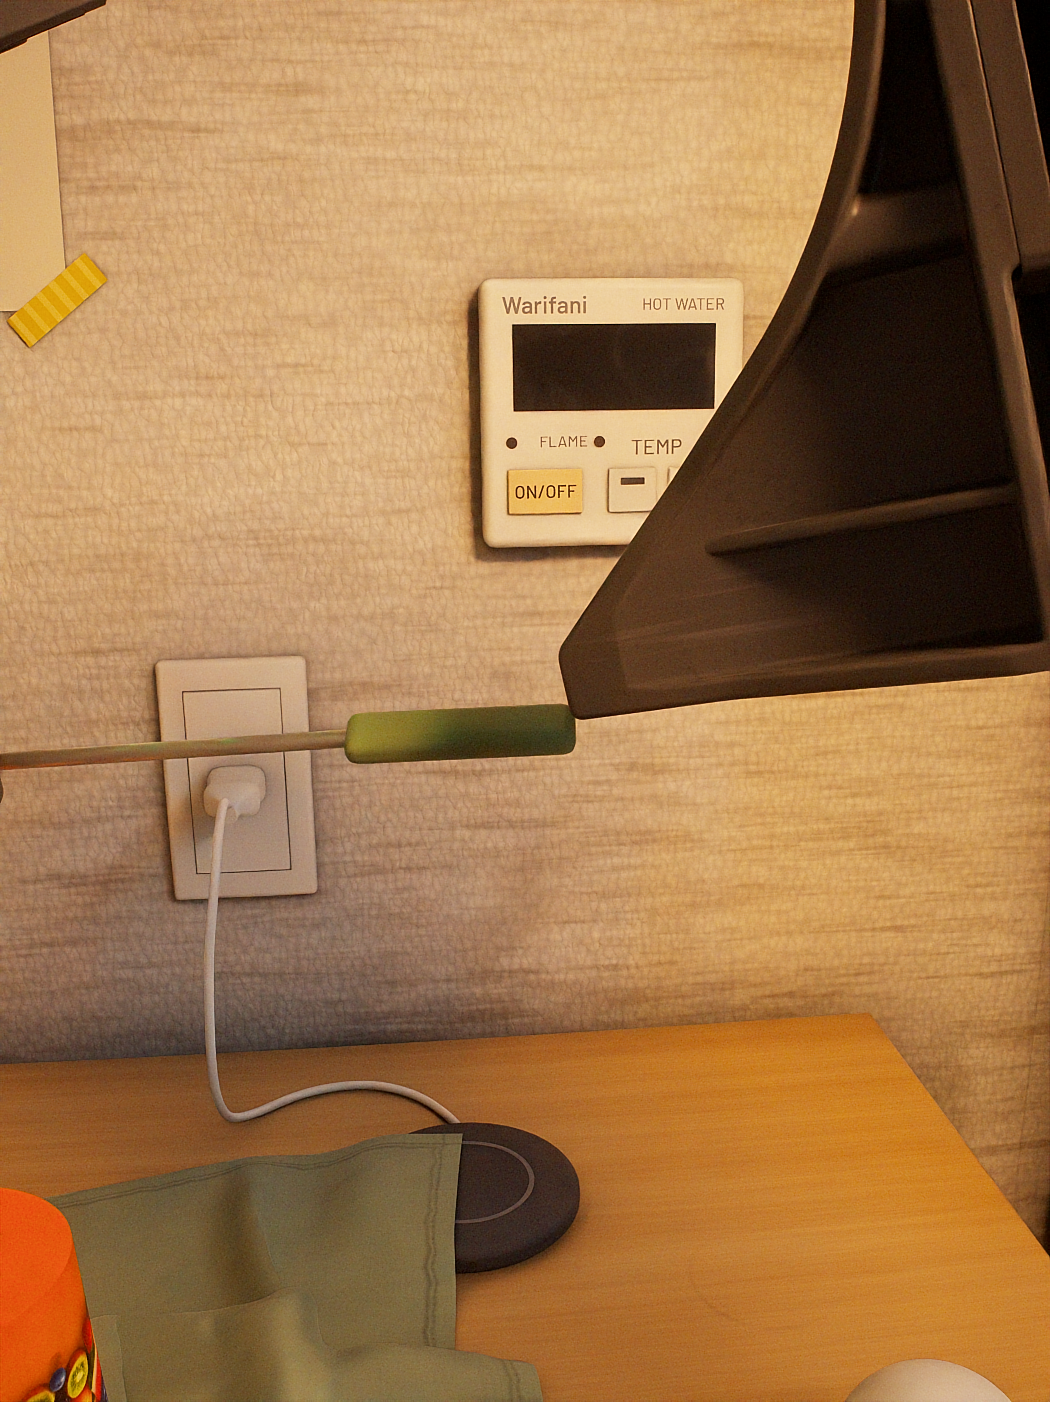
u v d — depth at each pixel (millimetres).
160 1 558
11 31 220
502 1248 503
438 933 679
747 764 674
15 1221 334
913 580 196
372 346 604
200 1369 437
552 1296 491
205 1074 647
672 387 604
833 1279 497
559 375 598
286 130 577
